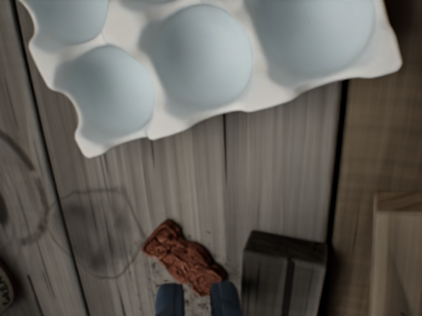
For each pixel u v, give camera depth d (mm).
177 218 245
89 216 270
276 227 225
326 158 198
